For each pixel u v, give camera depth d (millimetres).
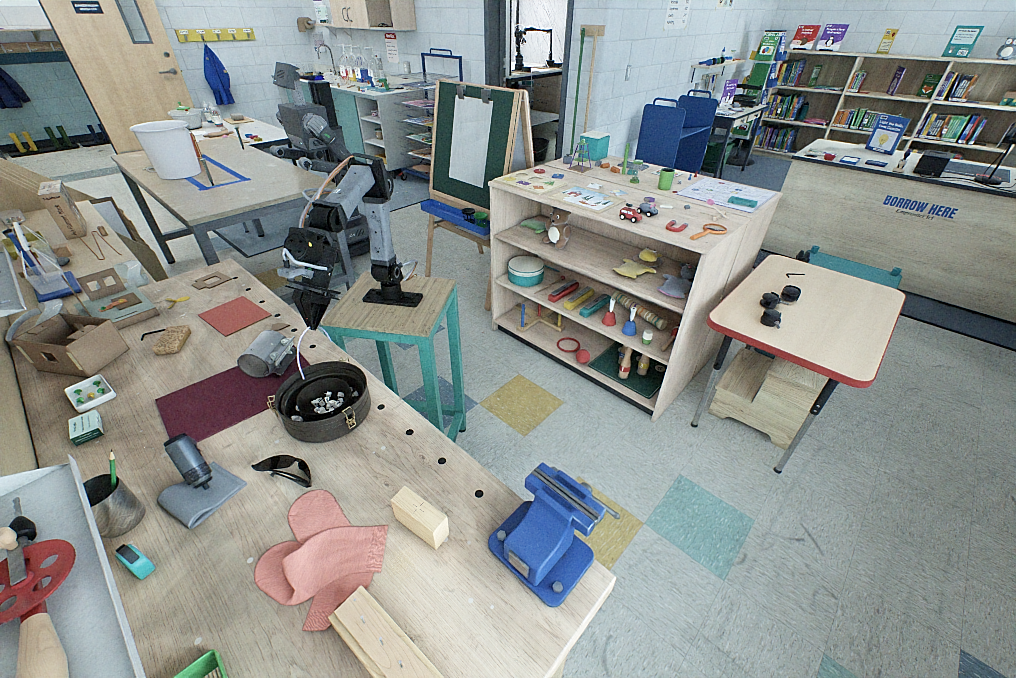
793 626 1386
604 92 3516
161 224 3928
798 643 1349
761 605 1435
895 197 2823
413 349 2504
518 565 747
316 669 667
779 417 1888
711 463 1883
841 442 1978
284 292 2999
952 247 2741
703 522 1666
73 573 472
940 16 4501
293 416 1048
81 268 1769
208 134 3613
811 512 1701
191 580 770
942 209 2697
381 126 4639
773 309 1649
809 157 3048
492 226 2242
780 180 5028
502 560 790
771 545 1596
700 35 4264
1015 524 1665
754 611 1420
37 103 5830
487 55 4014
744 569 1527
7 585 441
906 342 2578
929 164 2697
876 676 1283
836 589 1475
